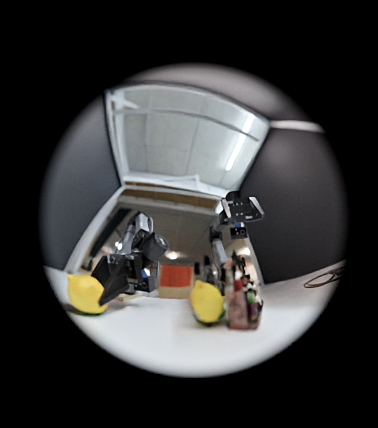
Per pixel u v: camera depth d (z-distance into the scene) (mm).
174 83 246
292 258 328
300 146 263
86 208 416
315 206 240
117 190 754
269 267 460
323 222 202
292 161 334
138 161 3007
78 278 72
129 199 2217
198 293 122
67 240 275
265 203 570
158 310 177
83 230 400
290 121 249
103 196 573
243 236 304
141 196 2345
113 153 545
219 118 2007
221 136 2482
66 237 270
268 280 438
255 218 213
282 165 407
